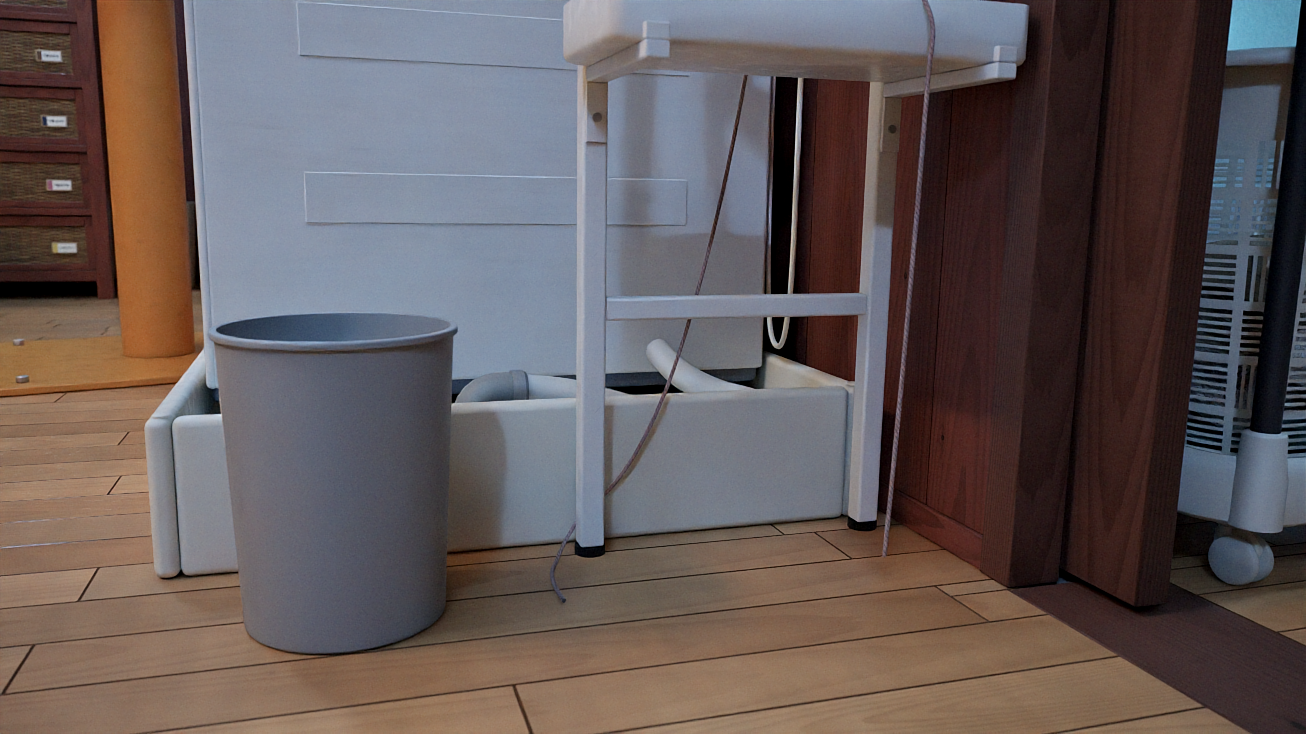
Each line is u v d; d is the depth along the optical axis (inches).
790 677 26.63
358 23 38.61
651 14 26.63
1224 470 32.85
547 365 43.19
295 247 39.32
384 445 26.79
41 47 107.64
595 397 34.31
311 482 26.33
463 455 34.70
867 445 37.89
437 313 41.41
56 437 50.66
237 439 26.84
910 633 29.45
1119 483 31.13
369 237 40.10
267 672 26.43
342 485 26.48
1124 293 30.65
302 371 25.69
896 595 32.25
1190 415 35.61
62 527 37.36
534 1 40.51
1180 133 28.43
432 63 39.73
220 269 38.64
